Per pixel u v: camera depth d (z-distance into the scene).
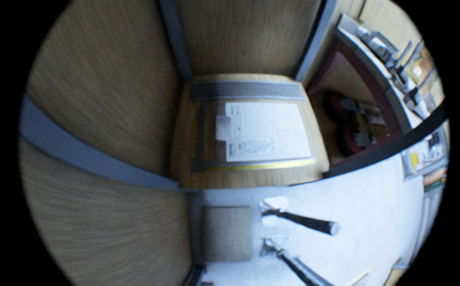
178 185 0.362
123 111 0.208
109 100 0.163
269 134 0.421
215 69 0.549
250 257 0.471
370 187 0.607
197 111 0.458
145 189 0.276
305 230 0.545
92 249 0.066
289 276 0.429
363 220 0.515
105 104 0.154
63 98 0.060
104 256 0.082
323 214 0.573
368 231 0.467
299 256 0.479
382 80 0.168
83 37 0.054
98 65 0.114
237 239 0.511
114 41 0.130
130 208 0.203
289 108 0.466
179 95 0.539
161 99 0.378
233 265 0.479
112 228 0.134
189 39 0.390
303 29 0.336
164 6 0.207
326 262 0.436
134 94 0.239
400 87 0.124
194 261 0.480
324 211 0.580
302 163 0.388
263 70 0.559
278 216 0.483
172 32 0.303
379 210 0.516
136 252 0.168
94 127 0.132
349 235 0.490
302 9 0.256
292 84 0.521
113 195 0.163
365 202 0.567
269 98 0.487
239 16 0.317
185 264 0.392
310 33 0.323
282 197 0.619
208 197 0.624
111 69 0.150
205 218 0.549
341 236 0.499
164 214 0.349
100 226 0.108
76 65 0.067
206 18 0.317
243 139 0.413
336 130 0.557
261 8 0.282
